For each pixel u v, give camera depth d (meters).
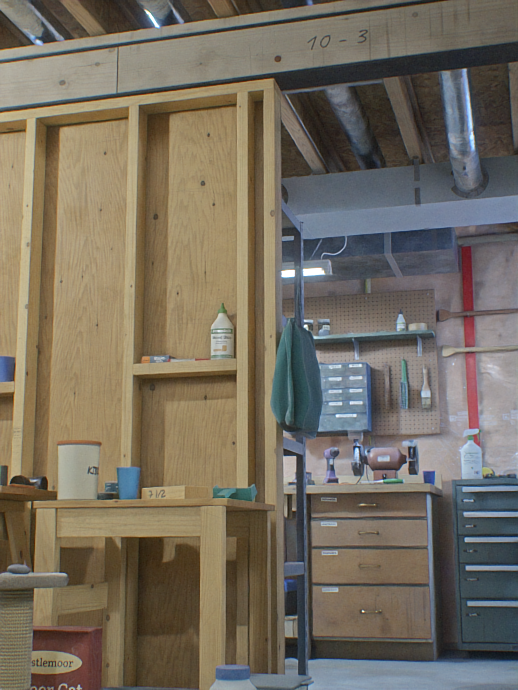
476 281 6.017
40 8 3.600
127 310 3.436
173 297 3.497
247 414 3.253
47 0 3.848
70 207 3.673
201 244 3.506
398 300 6.068
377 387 6.003
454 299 6.027
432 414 5.886
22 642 2.376
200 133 3.588
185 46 3.551
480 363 5.922
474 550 5.259
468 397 5.888
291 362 3.147
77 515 2.770
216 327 3.372
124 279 3.560
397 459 5.454
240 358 3.295
